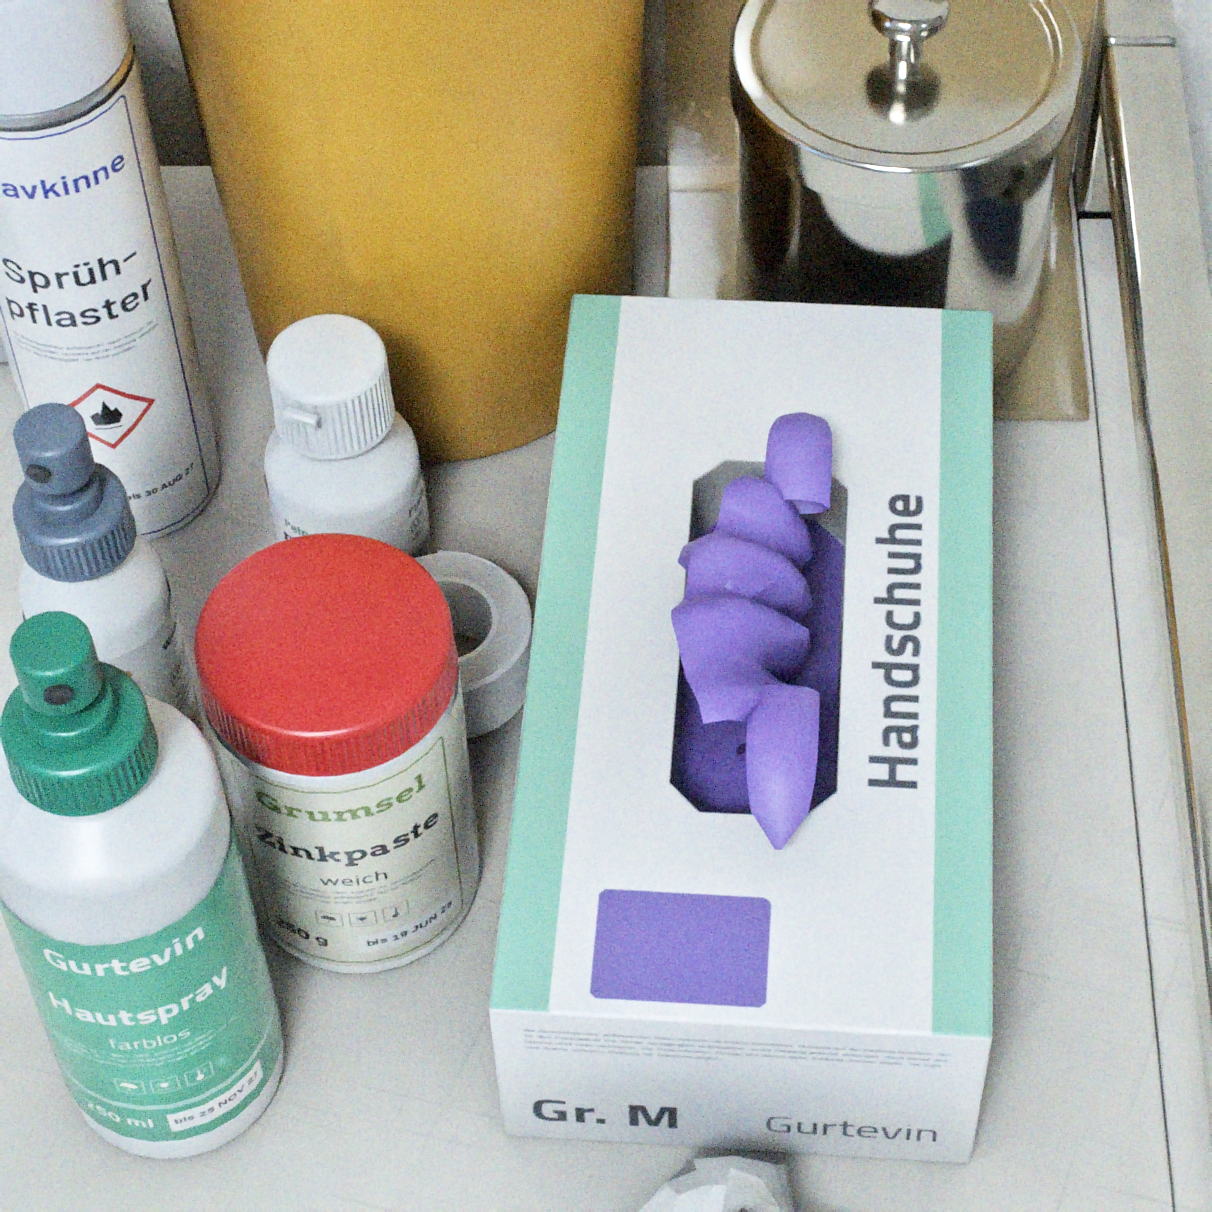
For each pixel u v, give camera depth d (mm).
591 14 736
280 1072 734
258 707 670
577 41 739
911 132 780
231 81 747
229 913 659
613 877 694
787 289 830
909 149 776
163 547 842
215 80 754
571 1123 718
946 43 801
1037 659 810
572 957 682
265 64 730
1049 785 785
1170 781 784
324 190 763
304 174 760
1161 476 755
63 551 695
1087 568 828
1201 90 973
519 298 803
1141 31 855
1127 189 817
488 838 779
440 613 685
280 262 801
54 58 695
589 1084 700
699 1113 708
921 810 703
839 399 782
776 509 742
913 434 774
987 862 694
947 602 741
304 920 734
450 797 714
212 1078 697
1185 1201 711
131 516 708
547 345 827
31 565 706
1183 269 798
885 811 703
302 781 681
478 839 763
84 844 621
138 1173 723
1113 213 832
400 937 741
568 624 740
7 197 729
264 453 862
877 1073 684
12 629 825
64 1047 689
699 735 746
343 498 780
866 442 773
